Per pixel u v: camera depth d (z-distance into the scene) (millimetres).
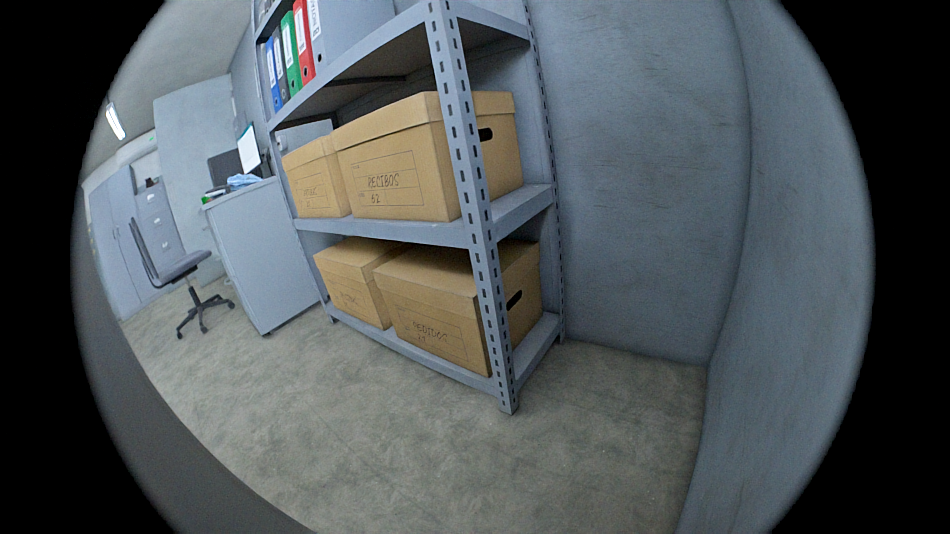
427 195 597
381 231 718
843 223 105
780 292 271
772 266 316
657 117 542
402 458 656
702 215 568
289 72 754
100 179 1442
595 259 802
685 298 673
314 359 1085
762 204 376
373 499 544
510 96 693
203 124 1993
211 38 1303
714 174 512
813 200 173
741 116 412
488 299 590
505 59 686
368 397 873
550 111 691
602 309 853
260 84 880
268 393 909
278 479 575
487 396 819
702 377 666
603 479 510
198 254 1432
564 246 846
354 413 813
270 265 1262
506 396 708
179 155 1855
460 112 440
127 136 1610
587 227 777
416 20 399
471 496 540
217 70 1933
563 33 567
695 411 580
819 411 95
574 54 581
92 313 70
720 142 472
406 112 526
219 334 1364
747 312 422
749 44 269
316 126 1358
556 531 426
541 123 716
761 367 288
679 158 551
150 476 53
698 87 449
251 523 141
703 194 548
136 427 74
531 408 750
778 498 87
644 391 699
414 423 762
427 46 622
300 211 1059
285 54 728
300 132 1491
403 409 815
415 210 639
